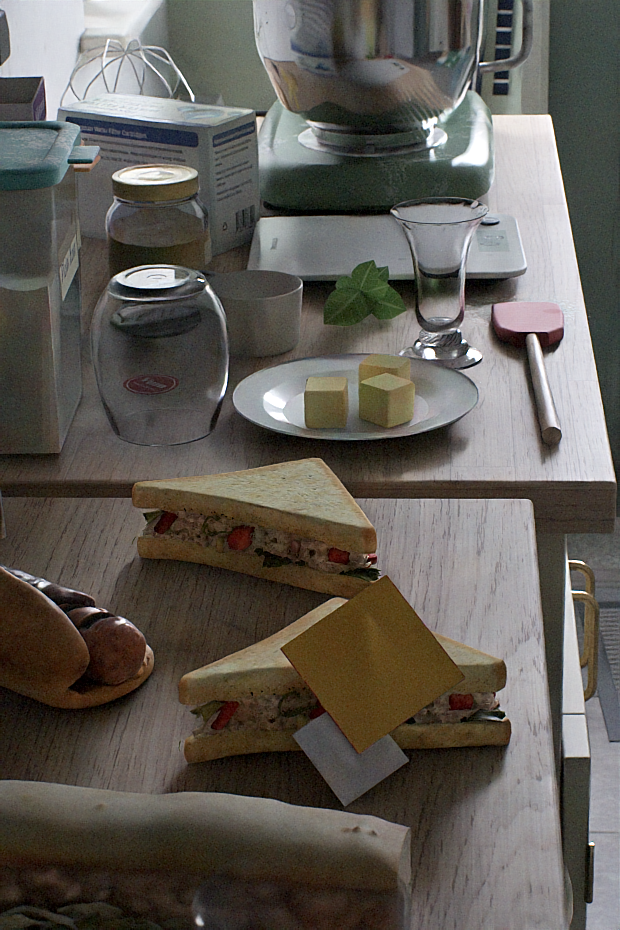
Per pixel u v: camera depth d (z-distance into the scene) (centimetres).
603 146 326.7
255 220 183.2
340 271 168.5
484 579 119.9
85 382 151.4
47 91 213.2
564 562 135.9
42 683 105.0
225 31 301.8
